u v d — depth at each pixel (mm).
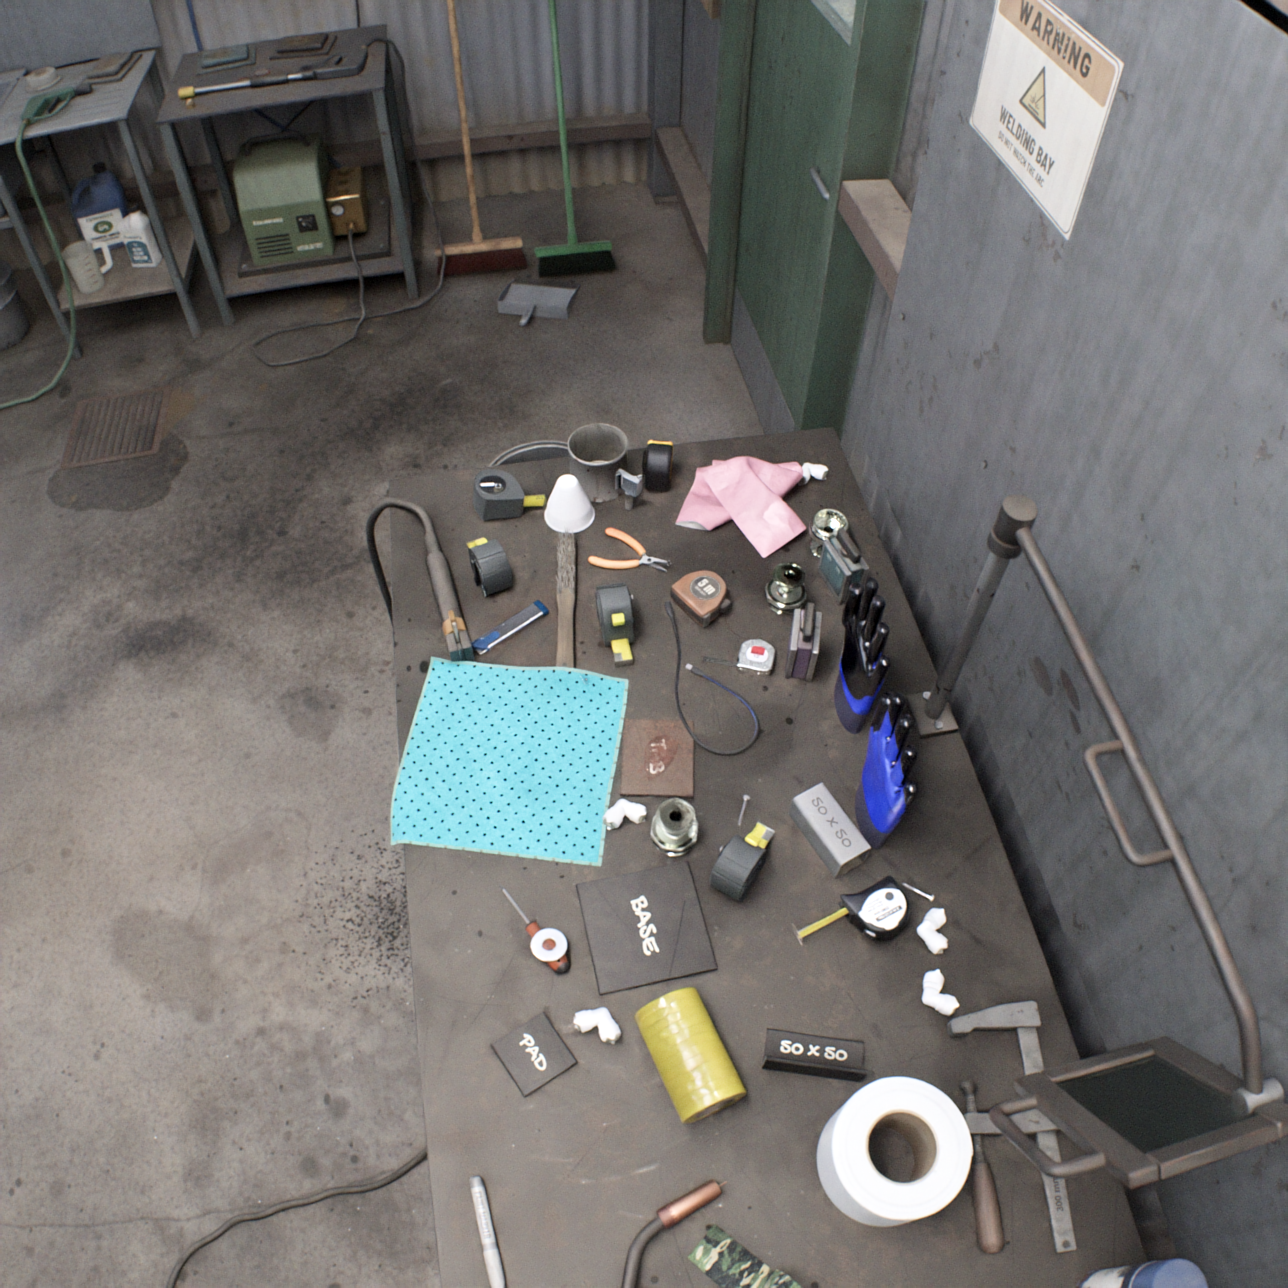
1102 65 972
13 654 2566
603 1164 1103
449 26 3314
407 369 3244
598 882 1306
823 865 1328
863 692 1349
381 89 2835
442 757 1421
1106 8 940
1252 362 848
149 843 2250
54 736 2416
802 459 1778
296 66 2951
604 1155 1110
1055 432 1228
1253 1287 942
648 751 1422
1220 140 824
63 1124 1859
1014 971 1237
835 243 1975
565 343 3320
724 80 2578
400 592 1598
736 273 3079
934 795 1389
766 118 2501
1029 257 1213
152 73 3005
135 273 3257
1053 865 1382
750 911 1291
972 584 1543
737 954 1256
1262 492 865
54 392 3217
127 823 2278
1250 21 745
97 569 2744
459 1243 1047
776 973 1241
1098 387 1114
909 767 1179
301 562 2756
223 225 3762
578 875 1320
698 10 3071
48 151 3126
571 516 1652
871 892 1256
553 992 1226
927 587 1726
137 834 2262
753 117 2614
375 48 3015
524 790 1391
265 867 2223
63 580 2720
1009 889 1304
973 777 1405
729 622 1565
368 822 2295
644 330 3363
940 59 1566
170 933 2122
